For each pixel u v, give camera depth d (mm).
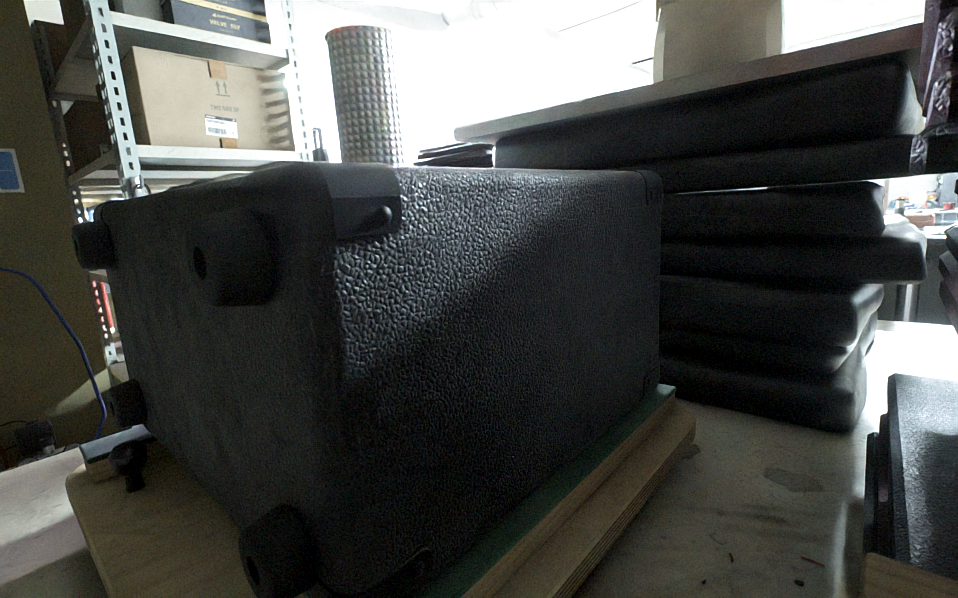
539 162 635
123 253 318
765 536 320
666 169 520
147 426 372
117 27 1348
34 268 1688
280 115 1657
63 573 332
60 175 1723
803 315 430
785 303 440
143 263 287
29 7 3020
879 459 316
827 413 437
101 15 1235
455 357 208
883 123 391
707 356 547
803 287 472
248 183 169
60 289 1745
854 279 431
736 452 424
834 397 434
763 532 323
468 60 3619
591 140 571
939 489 218
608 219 307
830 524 326
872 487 308
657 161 533
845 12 4147
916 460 242
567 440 291
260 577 182
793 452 417
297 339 163
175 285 250
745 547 311
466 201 204
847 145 408
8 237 1633
